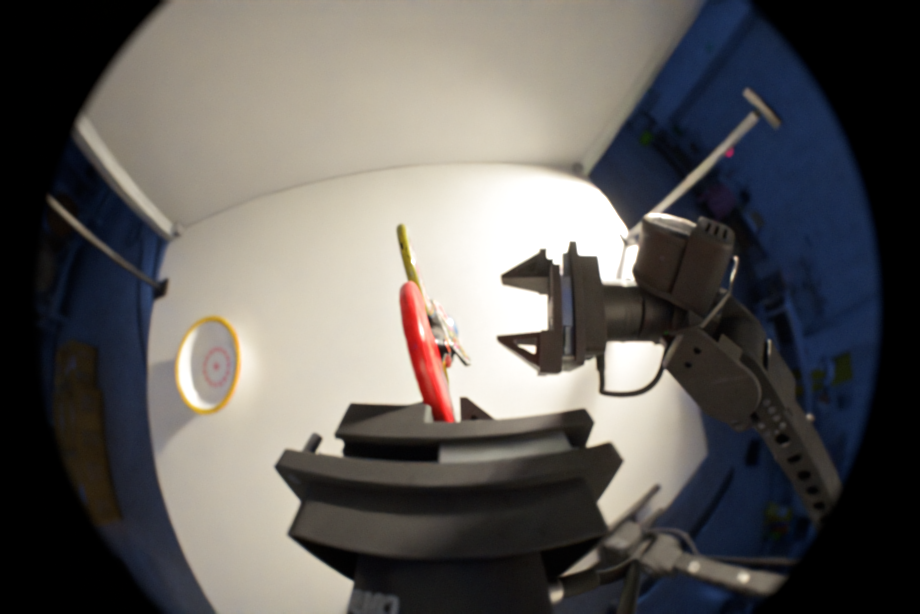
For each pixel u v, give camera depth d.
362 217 0.578
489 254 0.603
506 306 0.557
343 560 0.052
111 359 0.622
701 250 0.102
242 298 0.441
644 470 0.457
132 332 0.774
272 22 0.166
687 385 0.127
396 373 0.459
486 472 0.054
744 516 0.988
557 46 0.369
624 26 0.276
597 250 0.697
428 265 0.559
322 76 0.332
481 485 0.051
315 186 0.593
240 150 0.388
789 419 0.057
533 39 0.351
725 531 0.923
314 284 0.491
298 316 0.458
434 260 0.567
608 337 0.176
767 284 2.382
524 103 0.547
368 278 0.520
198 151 0.311
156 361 0.319
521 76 0.458
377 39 0.297
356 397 0.427
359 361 0.453
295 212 0.550
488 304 0.551
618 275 0.678
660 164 3.289
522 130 0.647
